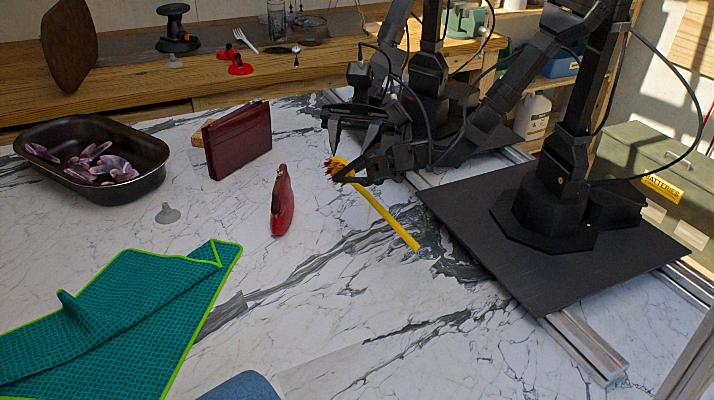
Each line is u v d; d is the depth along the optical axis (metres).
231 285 0.906
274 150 1.294
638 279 0.944
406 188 1.169
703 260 2.207
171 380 0.743
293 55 1.698
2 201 1.091
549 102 2.750
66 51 1.380
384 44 1.049
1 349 0.779
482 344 0.814
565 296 0.841
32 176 1.172
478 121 0.788
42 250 0.968
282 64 1.630
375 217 1.078
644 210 2.416
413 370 0.771
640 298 0.904
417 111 1.264
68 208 1.077
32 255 0.956
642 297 0.906
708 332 0.334
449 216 1.011
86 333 0.790
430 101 1.256
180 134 1.350
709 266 2.189
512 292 0.847
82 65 1.485
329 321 0.844
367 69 0.934
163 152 1.145
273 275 0.929
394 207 1.108
